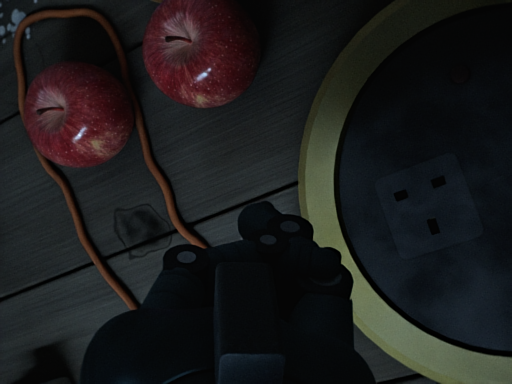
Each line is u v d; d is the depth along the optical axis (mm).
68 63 489
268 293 153
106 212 551
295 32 471
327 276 247
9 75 593
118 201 545
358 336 459
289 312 260
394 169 369
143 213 533
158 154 526
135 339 168
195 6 428
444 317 360
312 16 465
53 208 576
